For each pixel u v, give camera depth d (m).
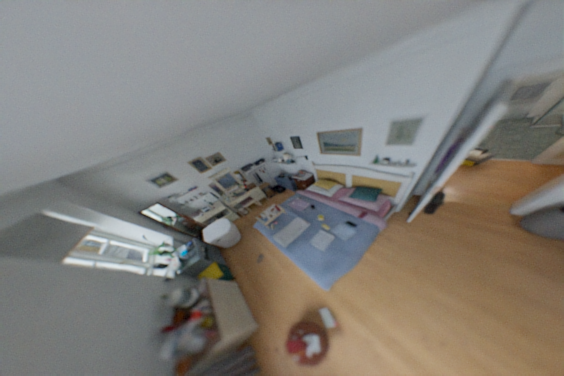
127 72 0.191
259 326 1.662
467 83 0.952
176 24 0.144
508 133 3.113
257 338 1.579
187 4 0.127
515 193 2.012
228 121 2.708
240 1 0.145
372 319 1.427
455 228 1.878
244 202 3.466
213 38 0.188
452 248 1.708
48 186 1.634
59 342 0.813
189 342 1.101
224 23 0.167
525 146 2.662
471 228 1.821
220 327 1.239
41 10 0.093
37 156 0.440
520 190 2.024
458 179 2.513
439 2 0.402
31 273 0.964
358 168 2.105
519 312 1.197
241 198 3.251
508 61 1.091
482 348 1.114
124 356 0.946
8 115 0.188
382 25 0.419
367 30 0.412
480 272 1.466
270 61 0.366
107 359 0.884
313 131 2.200
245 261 2.472
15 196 1.290
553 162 2.179
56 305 0.923
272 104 2.324
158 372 0.997
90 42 0.128
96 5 0.102
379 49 0.954
